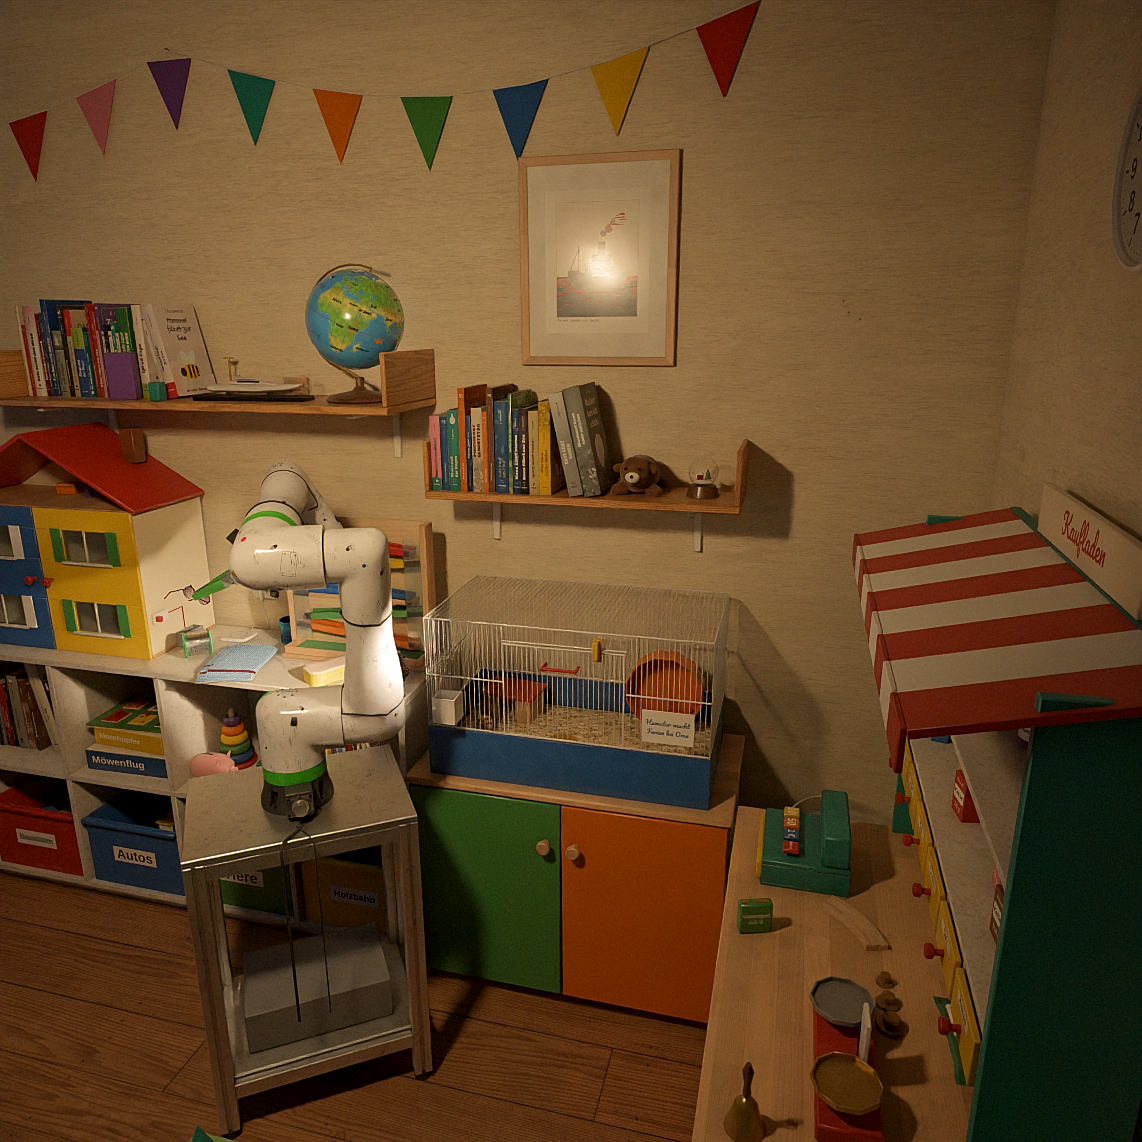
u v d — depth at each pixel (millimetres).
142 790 2493
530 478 2147
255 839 1752
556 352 2228
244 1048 1929
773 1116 1231
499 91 2097
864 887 1726
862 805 2273
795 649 2287
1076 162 1561
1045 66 1809
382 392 2077
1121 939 941
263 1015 1900
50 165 2484
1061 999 977
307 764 1833
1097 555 1189
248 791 1932
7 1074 2044
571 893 2123
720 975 1496
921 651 1125
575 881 2110
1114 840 914
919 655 1114
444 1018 2200
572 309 2188
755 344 2108
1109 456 1297
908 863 1801
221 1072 1832
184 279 2469
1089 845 922
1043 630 1096
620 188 2080
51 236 2546
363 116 2211
